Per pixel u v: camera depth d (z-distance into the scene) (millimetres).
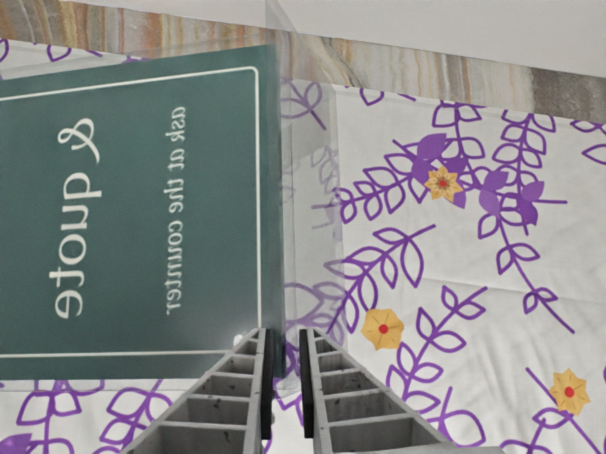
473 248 482
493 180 504
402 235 483
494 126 522
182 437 81
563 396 446
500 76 541
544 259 482
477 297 469
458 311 464
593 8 452
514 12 472
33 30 532
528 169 510
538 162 512
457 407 439
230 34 541
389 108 523
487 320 463
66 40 530
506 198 499
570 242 489
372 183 497
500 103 531
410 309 463
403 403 87
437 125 519
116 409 426
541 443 434
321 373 99
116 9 544
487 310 465
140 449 76
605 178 511
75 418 422
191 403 90
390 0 479
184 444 81
